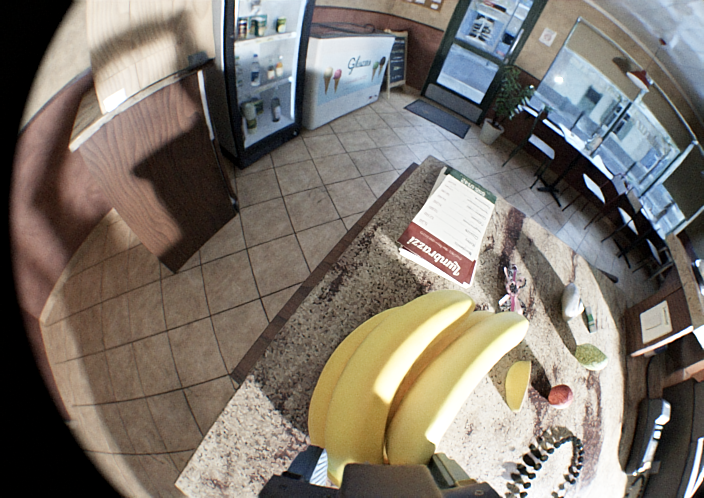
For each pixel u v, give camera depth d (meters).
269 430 0.120
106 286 0.473
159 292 0.690
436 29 2.319
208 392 0.558
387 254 0.278
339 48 1.367
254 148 1.284
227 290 0.890
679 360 0.291
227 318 0.812
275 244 1.139
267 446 0.108
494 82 2.527
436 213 0.329
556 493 0.103
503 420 0.181
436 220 0.321
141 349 0.466
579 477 0.116
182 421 0.387
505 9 1.820
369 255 0.270
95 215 0.502
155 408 0.334
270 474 0.089
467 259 0.295
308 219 1.307
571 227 2.261
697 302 0.157
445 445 0.154
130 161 0.377
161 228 0.633
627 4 0.736
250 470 0.083
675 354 0.293
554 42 1.802
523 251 0.359
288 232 1.211
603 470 0.115
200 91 0.547
